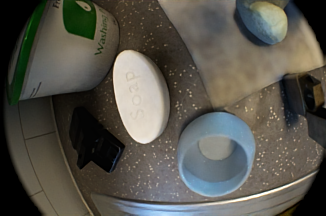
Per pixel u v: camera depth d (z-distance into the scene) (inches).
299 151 4.61
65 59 4.35
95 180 8.84
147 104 5.68
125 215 8.64
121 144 7.38
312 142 4.28
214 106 5.84
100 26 5.42
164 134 6.71
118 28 6.85
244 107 5.49
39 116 8.39
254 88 5.22
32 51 2.80
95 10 5.09
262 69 5.01
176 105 6.40
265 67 4.95
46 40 3.14
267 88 5.07
